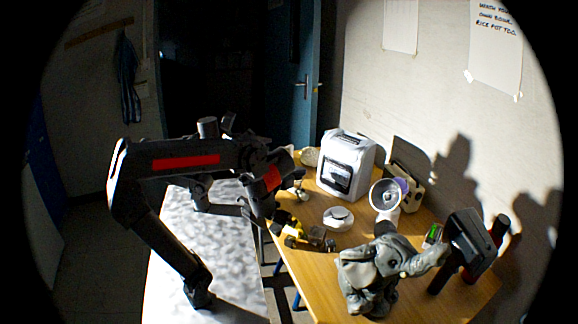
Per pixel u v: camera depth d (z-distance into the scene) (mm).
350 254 484
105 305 1064
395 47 881
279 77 1712
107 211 1862
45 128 1331
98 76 1468
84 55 1298
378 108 1098
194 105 4800
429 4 626
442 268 509
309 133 1414
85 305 1000
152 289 562
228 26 3646
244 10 3239
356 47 1130
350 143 877
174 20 6389
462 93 644
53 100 1306
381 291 498
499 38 421
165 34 6528
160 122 1929
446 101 721
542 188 396
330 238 766
